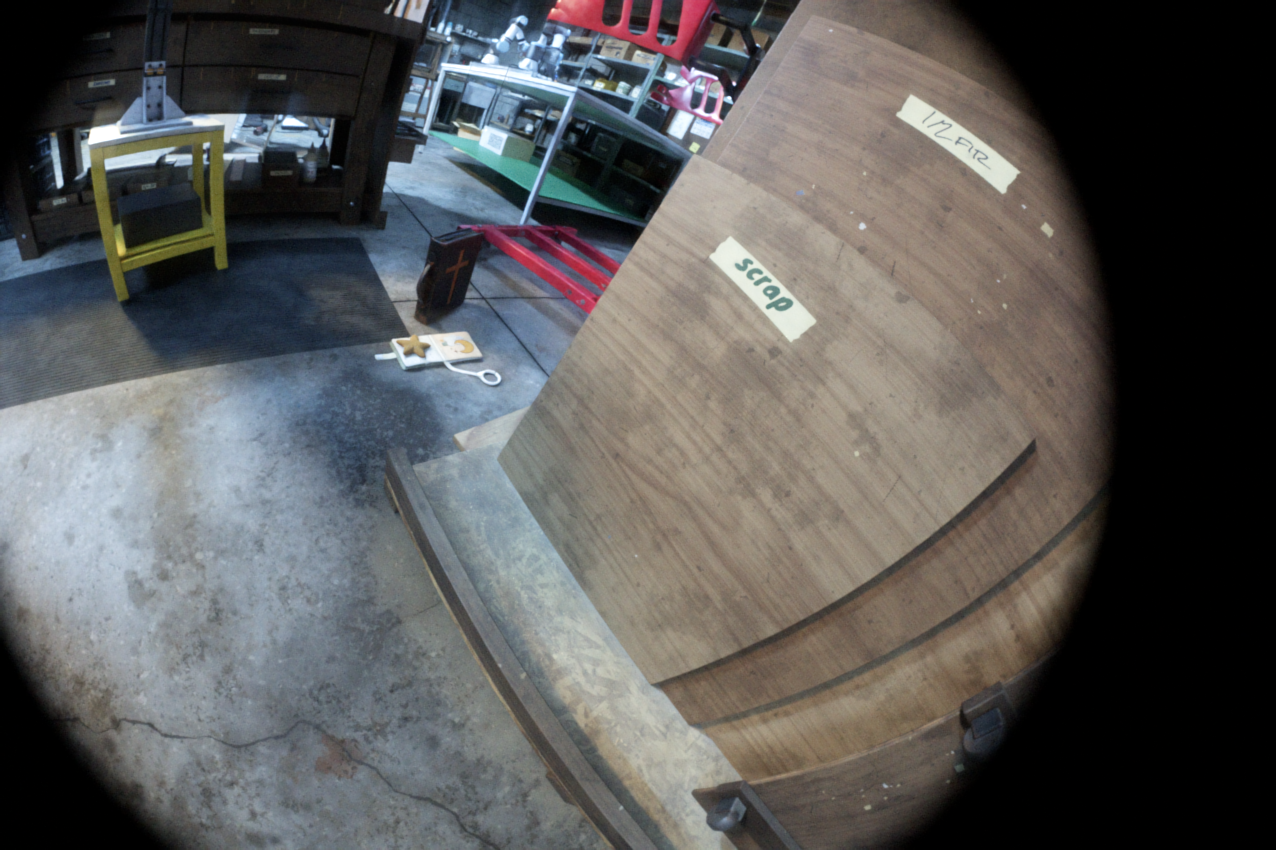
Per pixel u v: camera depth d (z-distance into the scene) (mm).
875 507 296
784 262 353
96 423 465
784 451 373
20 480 301
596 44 2801
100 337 578
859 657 297
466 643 495
